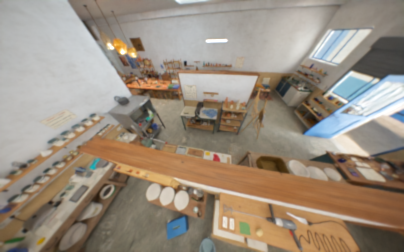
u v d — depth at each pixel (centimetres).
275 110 433.2
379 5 227.6
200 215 163.0
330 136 299.1
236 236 126.2
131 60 631.0
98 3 285.1
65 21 137.6
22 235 116.7
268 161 115.3
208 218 184.0
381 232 157.9
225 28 423.2
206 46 491.7
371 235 156.2
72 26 145.0
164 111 456.3
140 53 586.1
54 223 124.9
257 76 218.4
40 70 123.3
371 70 233.5
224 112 301.8
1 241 109.3
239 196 110.8
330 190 54.3
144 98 250.8
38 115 126.3
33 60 117.3
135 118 280.2
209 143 315.4
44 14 119.9
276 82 552.9
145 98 250.5
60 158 151.0
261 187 57.4
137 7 349.1
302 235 85.6
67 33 141.2
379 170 157.3
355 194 52.2
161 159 73.3
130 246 159.5
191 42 491.1
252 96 533.5
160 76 686.0
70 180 155.7
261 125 274.4
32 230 120.0
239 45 459.9
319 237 84.1
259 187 57.4
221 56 513.0
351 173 155.6
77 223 162.3
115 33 525.3
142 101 240.6
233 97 275.8
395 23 202.3
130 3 306.0
